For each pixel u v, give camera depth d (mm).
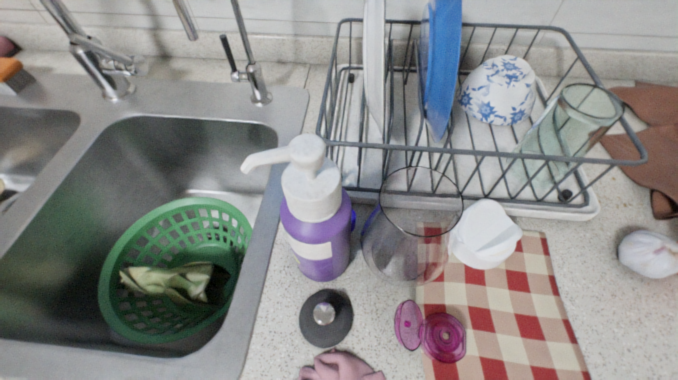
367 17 290
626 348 279
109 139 463
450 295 305
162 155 541
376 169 400
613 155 412
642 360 273
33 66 553
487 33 487
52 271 389
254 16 502
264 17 502
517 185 383
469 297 304
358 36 513
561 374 265
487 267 315
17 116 503
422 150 292
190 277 409
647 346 280
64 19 394
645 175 388
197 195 619
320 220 216
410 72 505
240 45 532
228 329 288
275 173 399
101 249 458
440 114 308
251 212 594
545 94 468
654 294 307
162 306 476
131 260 473
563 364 269
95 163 442
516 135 434
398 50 510
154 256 503
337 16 488
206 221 583
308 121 461
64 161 414
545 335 283
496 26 429
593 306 301
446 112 294
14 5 529
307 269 285
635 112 456
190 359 274
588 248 337
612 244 339
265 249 336
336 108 472
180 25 529
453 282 313
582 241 341
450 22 264
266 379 267
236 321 293
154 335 391
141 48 557
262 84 457
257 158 174
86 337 418
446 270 320
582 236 345
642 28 457
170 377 266
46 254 381
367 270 324
